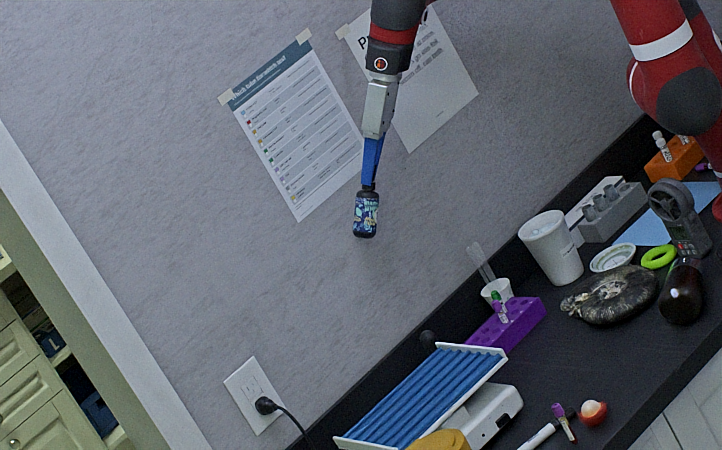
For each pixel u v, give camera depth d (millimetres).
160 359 3146
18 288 6432
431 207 3500
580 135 3731
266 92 3278
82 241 3060
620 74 3799
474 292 3543
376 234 3422
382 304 3429
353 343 3388
